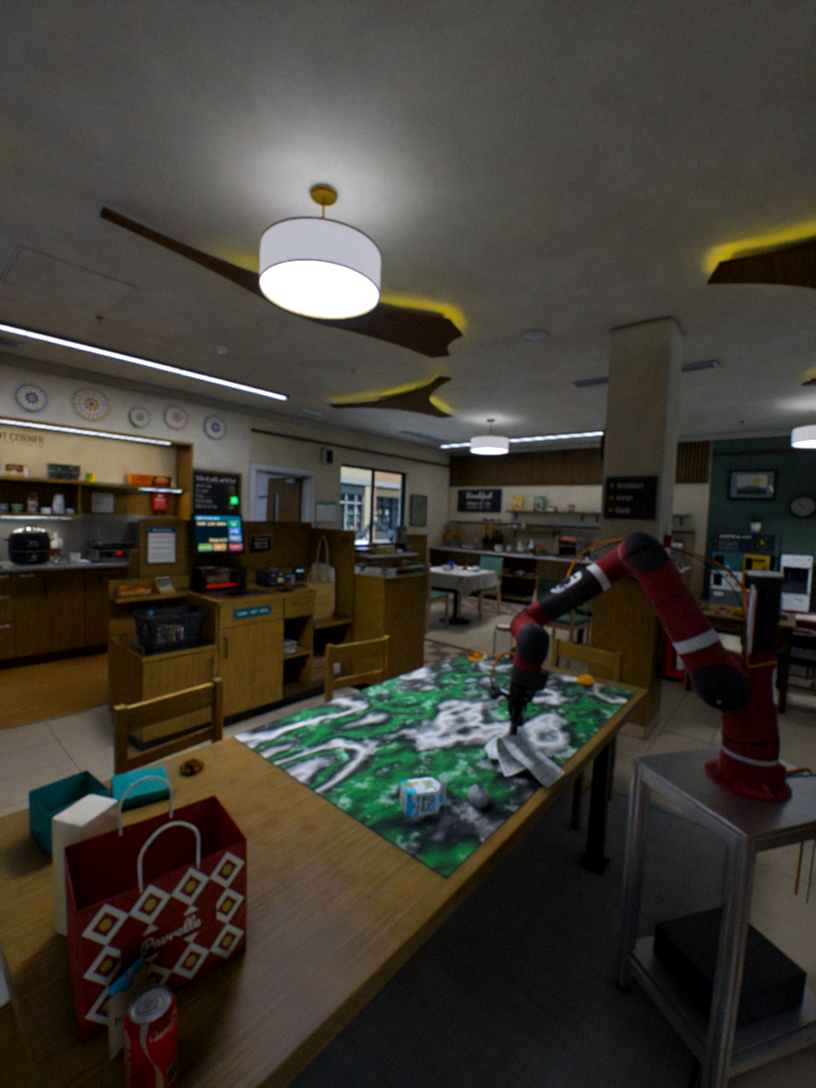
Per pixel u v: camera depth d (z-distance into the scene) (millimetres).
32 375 4487
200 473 5829
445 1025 1323
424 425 7092
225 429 6025
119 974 635
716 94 1438
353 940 791
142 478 5095
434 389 4734
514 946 1589
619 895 1828
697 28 1241
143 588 3124
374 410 6206
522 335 3466
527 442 8241
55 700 3453
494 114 1565
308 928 811
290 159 1809
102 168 1877
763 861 2038
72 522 4819
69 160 1833
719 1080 1101
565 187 1903
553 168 1801
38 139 1723
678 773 1335
